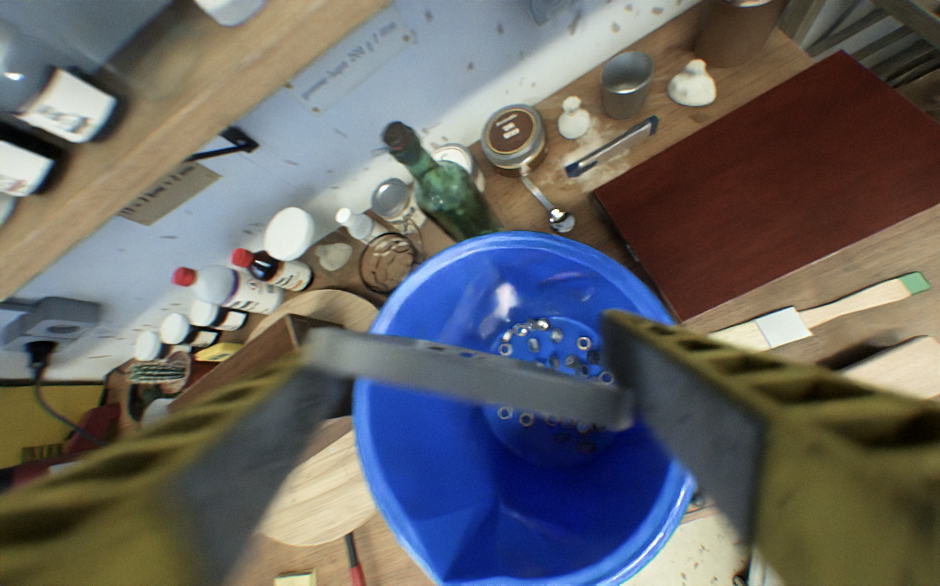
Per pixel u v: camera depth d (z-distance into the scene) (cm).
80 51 36.9
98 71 38.0
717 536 106.1
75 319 65.2
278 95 48.1
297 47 27.0
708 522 107.6
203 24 32.0
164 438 5.4
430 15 46.4
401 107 56.7
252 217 65.2
